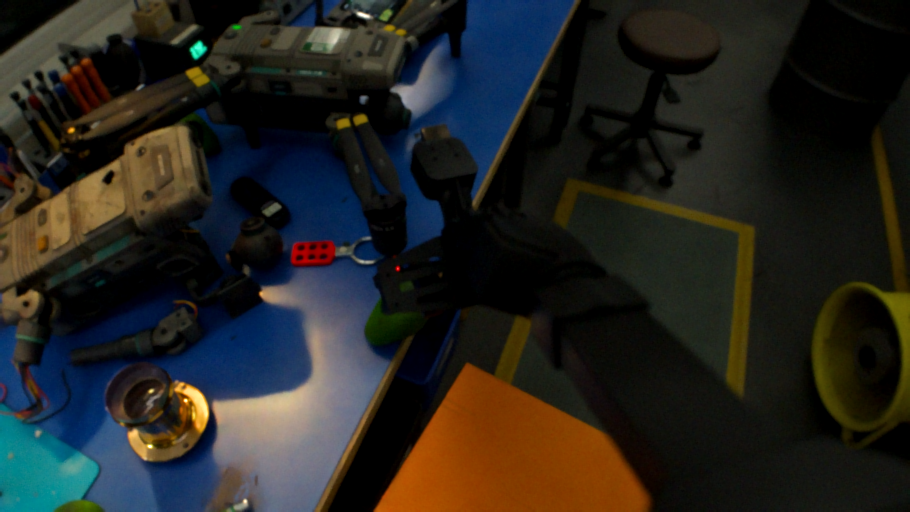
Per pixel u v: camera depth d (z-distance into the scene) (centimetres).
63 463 58.9
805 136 208.9
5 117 86.6
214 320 71.2
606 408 19.4
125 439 61.2
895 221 180.5
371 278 75.0
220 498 57.1
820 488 12.9
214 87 75.0
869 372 121.3
